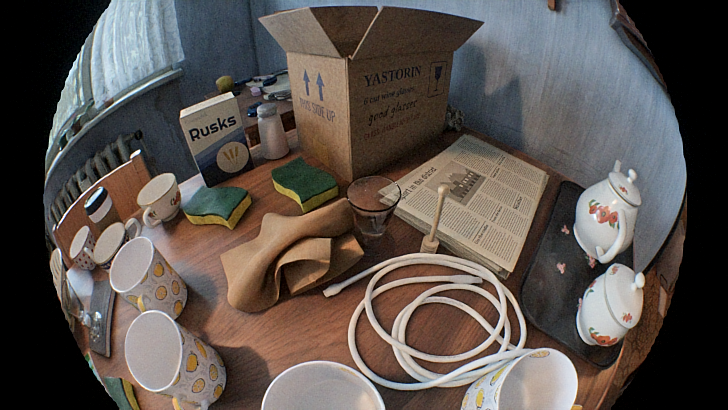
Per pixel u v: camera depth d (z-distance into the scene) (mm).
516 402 156
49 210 409
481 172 408
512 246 287
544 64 387
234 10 1059
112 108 725
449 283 277
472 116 599
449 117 544
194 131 341
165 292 207
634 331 611
